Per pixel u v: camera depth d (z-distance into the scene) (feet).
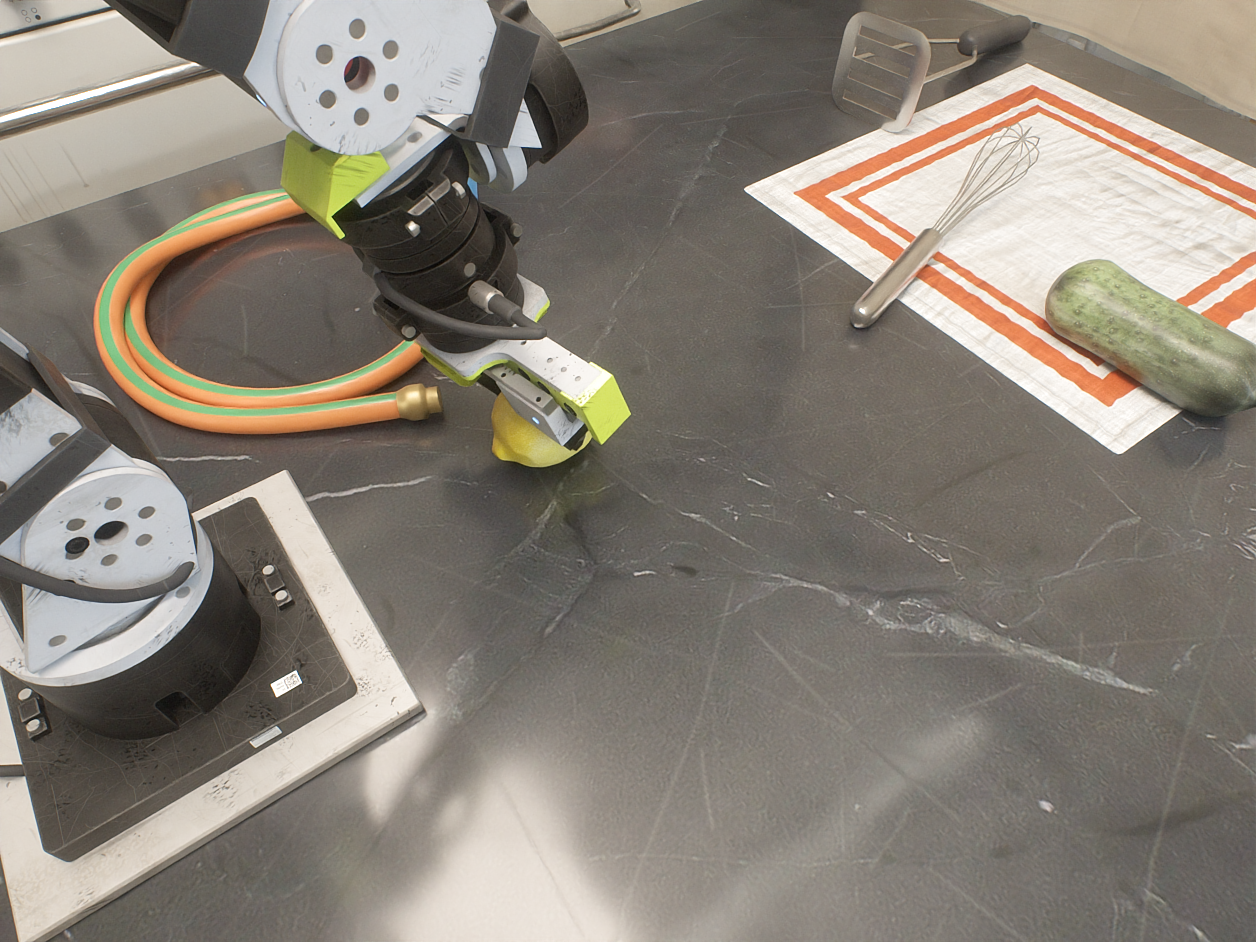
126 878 1.220
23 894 1.210
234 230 2.183
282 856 1.263
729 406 1.818
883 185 2.318
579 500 1.667
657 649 1.463
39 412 0.926
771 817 1.285
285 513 1.622
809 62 2.768
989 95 2.606
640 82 2.707
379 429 1.795
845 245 2.155
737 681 1.423
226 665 1.309
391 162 1.094
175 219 2.285
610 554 1.587
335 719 1.362
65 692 1.158
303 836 1.281
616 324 1.989
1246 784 1.303
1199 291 2.017
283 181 1.131
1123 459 1.706
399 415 1.771
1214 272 2.059
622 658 1.453
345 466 1.733
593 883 1.232
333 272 2.131
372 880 1.240
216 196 2.350
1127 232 2.165
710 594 1.529
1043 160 2.378
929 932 1.185
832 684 1.417
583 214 2.266
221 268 2.149
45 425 0.939
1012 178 2.326
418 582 1.556
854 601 1.514
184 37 0.797
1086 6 2.780
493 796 1.312
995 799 1.295
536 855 1.257
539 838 1.272
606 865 1.247
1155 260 2.092
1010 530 1.604
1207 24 2.510
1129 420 1.767
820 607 1.508
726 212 2.259
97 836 1.231
